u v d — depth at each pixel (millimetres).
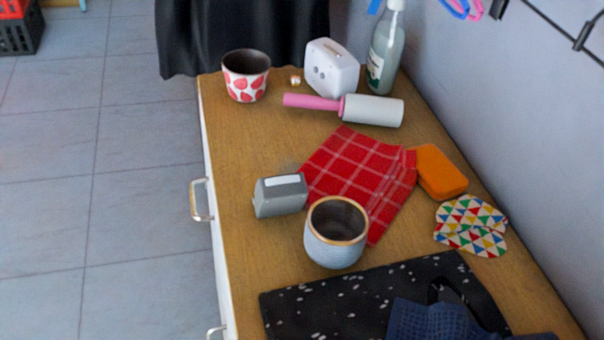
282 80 927
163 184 1849
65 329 1397
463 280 604
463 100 795
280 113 851
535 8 541
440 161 749
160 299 1495
